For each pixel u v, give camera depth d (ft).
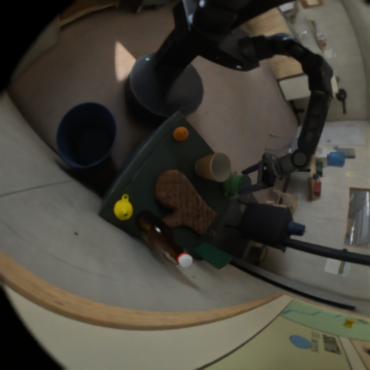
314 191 7.140
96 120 1.720
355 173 6.372
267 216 4.458
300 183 8.873
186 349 0.208
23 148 0.343
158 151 1.348
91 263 0.380
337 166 7.545
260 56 1.419
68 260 0.271
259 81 6.468
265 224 4.331
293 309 0.894
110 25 1.181
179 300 0.565
